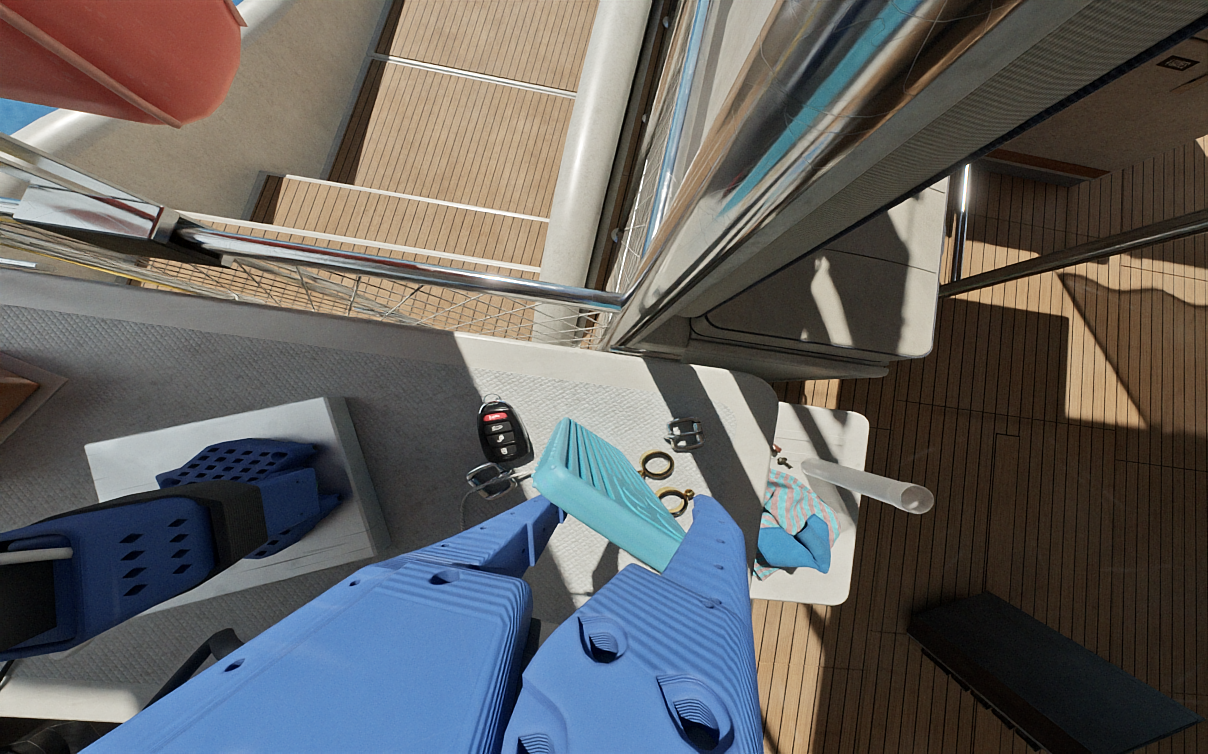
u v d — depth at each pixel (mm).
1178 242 1051
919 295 415
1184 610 912
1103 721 560
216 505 103
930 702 823
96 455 168
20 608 70
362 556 173
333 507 170
